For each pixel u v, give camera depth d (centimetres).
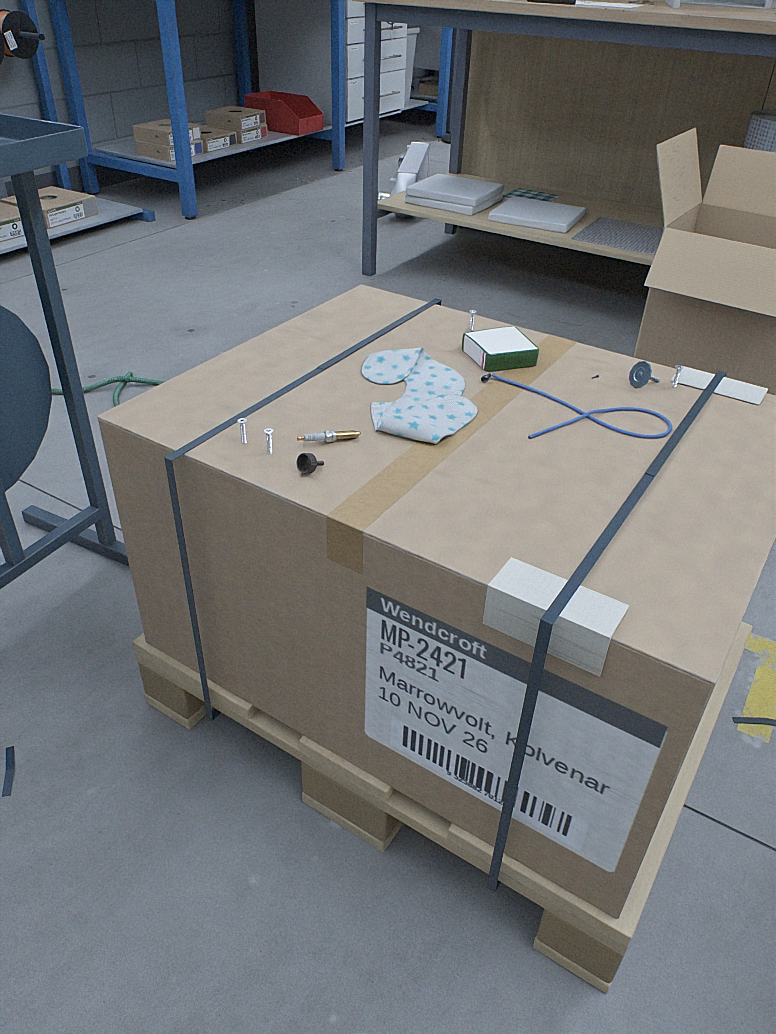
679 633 69.5
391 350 111.6
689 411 101.6
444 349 116.1
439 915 102.8
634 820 78.8
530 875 92.6
